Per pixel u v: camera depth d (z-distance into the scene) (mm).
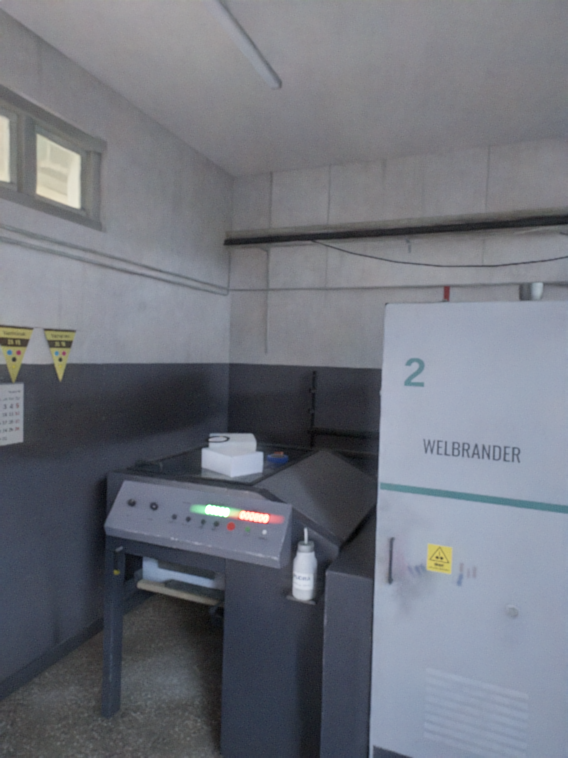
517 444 1565
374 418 4103
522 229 3544
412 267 3961
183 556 2266
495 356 1582
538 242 3634
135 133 3297
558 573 1535
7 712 2483
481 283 3735
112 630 2429
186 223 3869
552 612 1544
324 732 1847
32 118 2639
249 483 2239
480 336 1596
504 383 1574
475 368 1604
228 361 4574
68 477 2894
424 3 2275
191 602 3578
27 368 2609
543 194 3616
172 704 2555
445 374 1638
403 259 3985
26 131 2605
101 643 3061
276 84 2894
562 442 1520
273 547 1984
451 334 1628
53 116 2737
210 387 4301
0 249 2444
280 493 2214
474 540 1619
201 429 4196
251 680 2155
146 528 2194
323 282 4233
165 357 3692
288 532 2035
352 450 4179
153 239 3508
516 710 1589
